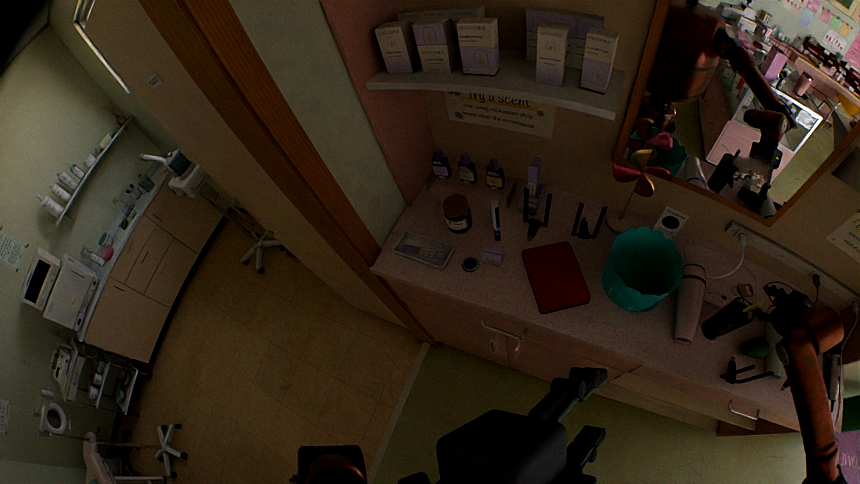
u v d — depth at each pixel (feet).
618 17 1.185
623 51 1.390
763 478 3.997
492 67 1.454
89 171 2.715
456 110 2.363
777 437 4.211
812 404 1.176
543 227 2.728
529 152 2.575
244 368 5.454
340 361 5.365
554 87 1.445
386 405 5.046
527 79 1.489
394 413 4.985
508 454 0.466
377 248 2.688
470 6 1.339
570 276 2.491
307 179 1.625
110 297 3.976
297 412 5.081
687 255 2.547
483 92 1.521
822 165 1.215
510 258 2.639
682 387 2.605
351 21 1.232
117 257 3.937
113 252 3.910
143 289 4.920
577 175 2.616
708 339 2.270
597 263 2.571
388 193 2.577
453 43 1.424
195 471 4.689
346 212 2.110
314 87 1.351
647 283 2.471
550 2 1.242
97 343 3.748
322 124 1.561
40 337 2.414
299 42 1.075
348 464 0.987
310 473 0.909
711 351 2.234
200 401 5.256
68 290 2.798
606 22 1.248
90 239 3.551
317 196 1.776
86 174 2.665
